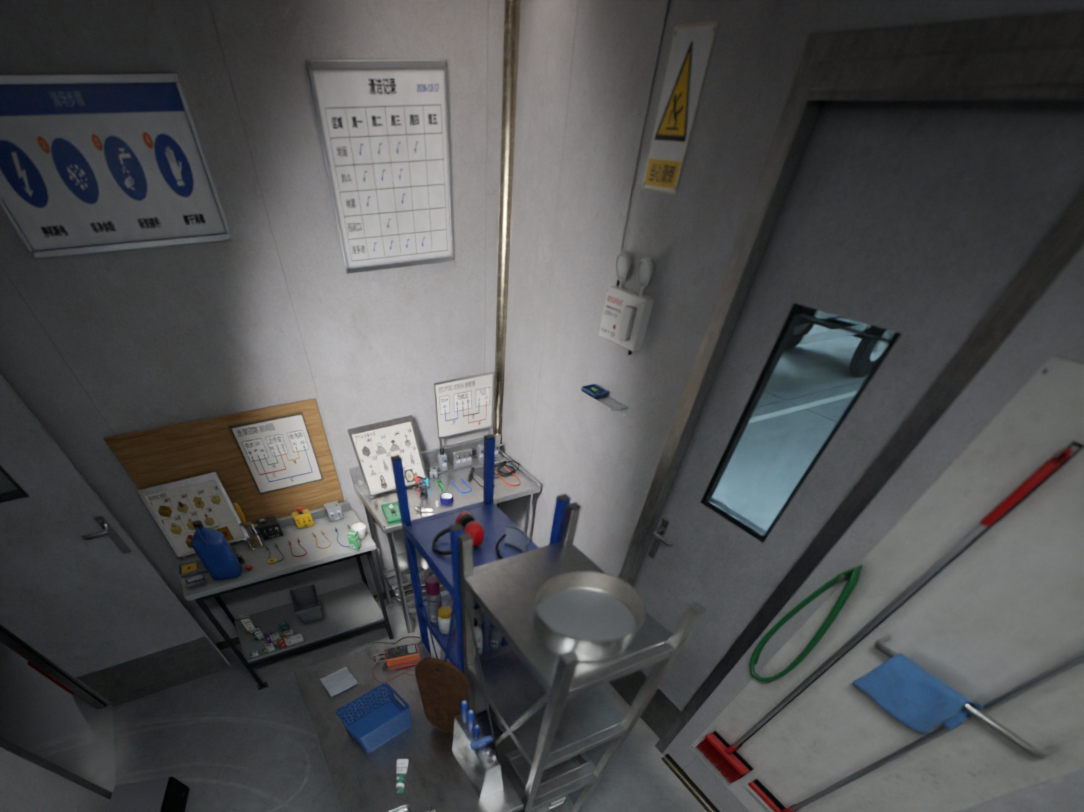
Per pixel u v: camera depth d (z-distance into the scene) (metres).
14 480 1.710
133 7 1.220
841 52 0.900
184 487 2.111
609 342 1.691
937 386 0.968
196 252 1.610
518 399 2.351
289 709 2.693
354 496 2.584
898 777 1.375
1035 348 0.838
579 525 2.318
